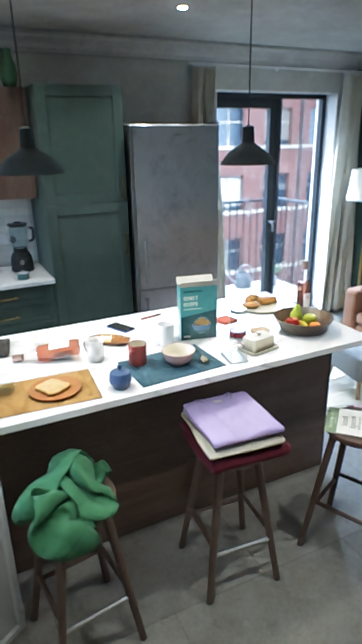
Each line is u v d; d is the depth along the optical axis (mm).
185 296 2323
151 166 3529
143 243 3684
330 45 4314
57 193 3413
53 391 1875
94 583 2161
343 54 4635
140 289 3793
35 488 1622
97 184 3515
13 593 1892
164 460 2390
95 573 2211
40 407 1809
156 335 2363
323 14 3237
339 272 5327
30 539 1507
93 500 1663
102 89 3327
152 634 1931
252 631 1935
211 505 2288
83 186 3476
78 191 3471
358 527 2441
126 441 2257
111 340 2331
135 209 3591
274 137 4880
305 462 2858
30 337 2477
